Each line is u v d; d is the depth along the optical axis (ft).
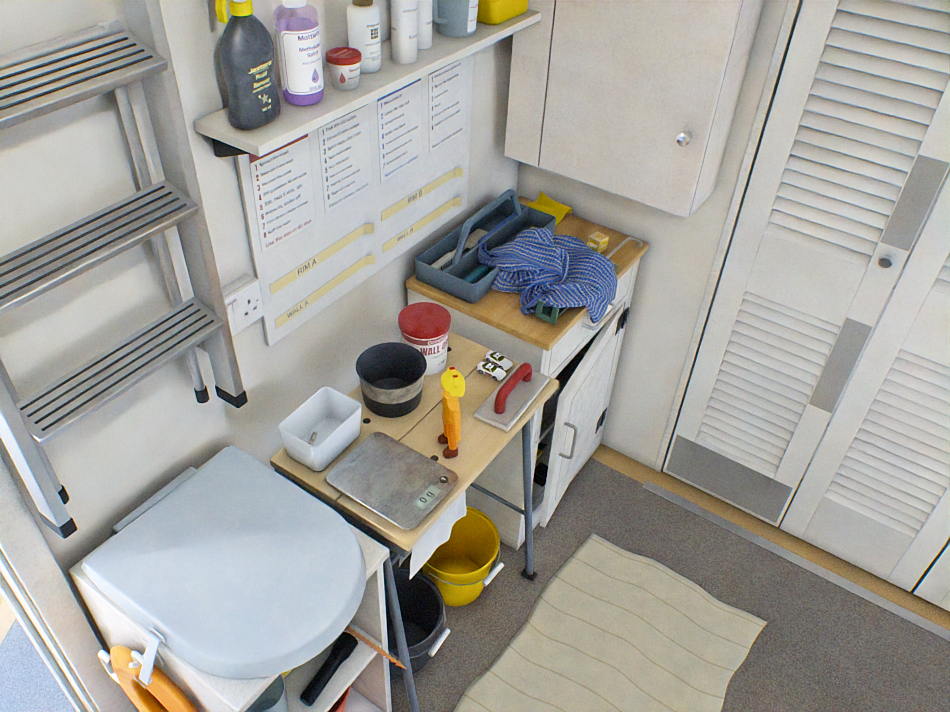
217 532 4.686
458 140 6.353
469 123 6.387
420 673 6.766
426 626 6.995
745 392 7.429
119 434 4.621
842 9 5.249
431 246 6.751
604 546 7.828
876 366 6.480
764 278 6.646
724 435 7.841
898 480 6.975
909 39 5.129
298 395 5.993
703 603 7.375
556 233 7.152
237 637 4.187
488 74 6.401
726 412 7.640
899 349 6.292
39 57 3.220
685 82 5.562
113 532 4.908
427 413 5.640
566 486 7.899
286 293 5.323
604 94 5.972
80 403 3.806
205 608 4.306
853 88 5.519
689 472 8.351
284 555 4.585
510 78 6.378
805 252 6.314
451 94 5.997
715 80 5.433
